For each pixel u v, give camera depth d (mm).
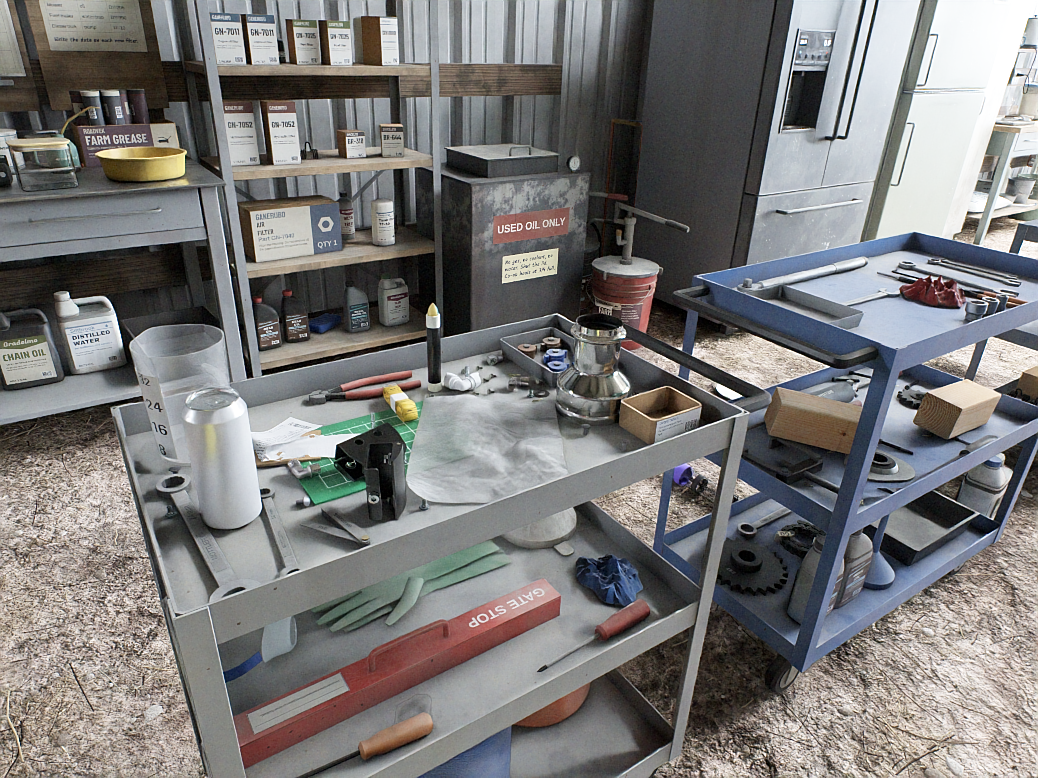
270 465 918
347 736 951
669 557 1790
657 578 1247
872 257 1850
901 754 1475
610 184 4198
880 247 1861
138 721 1498
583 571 1228
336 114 3205
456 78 3208
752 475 1495
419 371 1195
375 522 821
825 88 3143
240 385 1042
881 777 1427
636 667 1662
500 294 3112
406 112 3349
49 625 1731
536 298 3233
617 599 1180
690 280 3641
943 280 1681
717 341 3504
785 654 1530
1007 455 2583
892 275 1679
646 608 1147
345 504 851
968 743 1498
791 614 1627
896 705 1585
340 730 959
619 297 3229
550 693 999
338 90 2946
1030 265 1713
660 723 1343
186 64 2553
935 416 1682
